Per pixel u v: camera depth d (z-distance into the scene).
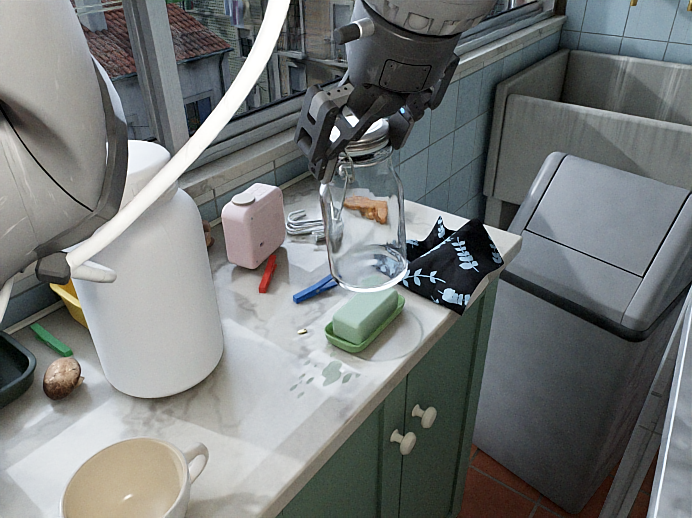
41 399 0.639
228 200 0.995
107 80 0.230
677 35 1.894
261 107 1.061
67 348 0.697
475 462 1.563
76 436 0.595
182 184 0.903
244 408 0.624
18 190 0.193
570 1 2.047
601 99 2.091
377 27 0.354
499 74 1.778
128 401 0.635
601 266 1.127
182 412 0.621
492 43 1.712
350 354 0.695
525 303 1.252
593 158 1.656
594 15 2.020
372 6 0.340
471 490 1.490
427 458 1.016
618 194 1.145
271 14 0.192
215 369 0.676
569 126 1.657
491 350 1.392
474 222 0.830
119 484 0.520
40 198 0.199
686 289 1.191
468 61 1.547
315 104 0.393
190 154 0.219
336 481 0.719
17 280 0.720
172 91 0.881
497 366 1.398
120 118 0.228
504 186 1.878
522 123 1.741
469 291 0.749
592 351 1.169
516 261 1.229
